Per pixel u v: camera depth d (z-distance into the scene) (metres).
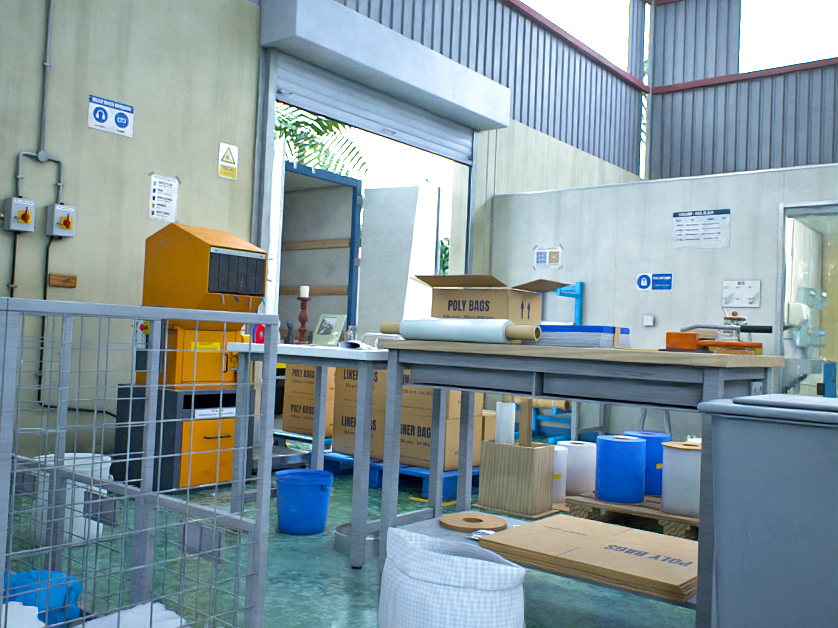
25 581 2.177
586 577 2.442
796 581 1.676
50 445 4.673
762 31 10.596
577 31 9.905
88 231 4.839
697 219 6.907
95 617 2.311
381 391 4.923
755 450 1.731
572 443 4.860
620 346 2.629
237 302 4.508
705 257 6.849
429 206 7.848
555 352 2.532
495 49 8.495
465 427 3.362
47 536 2.511
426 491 4.491
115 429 4.994
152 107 5.168
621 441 3.858
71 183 4.752
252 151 5.811
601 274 7.453
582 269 7.579
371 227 8.150
